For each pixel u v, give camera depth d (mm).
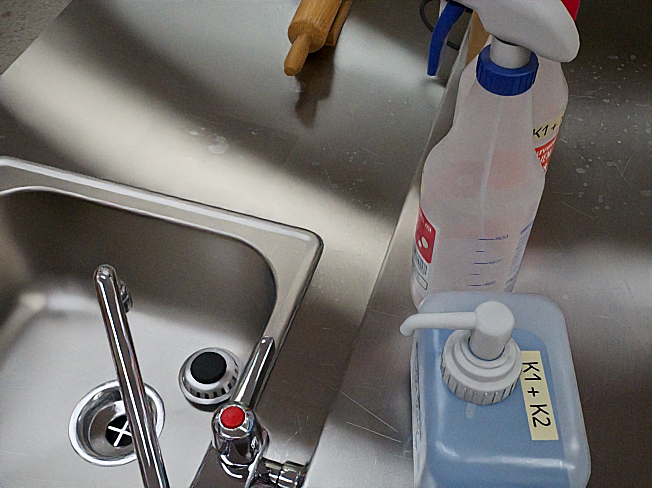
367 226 893
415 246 592
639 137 771
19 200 946
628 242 684
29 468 905
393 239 690
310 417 738
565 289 652
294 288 834
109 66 1092
